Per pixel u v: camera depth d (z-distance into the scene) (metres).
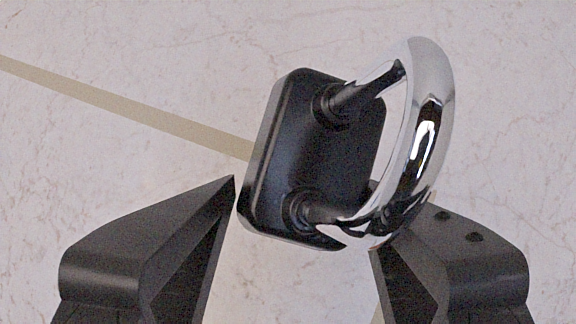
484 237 0.081
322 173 0.124
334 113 0.119
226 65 0.344
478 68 0.319
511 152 0.299
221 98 0.337
